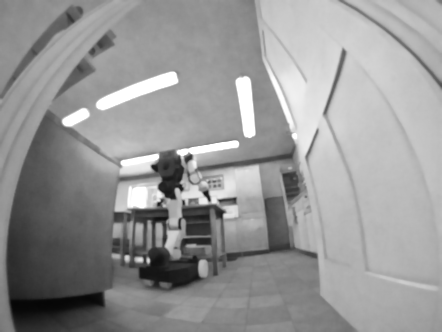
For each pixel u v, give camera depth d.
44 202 0.458
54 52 0.328
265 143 3.982
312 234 1.730
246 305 0.745
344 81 0.374
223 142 3.836
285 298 0.752
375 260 0.285
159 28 1.503
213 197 4.531
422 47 0.100
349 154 0.439
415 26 0.088
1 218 0.172
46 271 0.368
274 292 0.892
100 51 0.977
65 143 0.604
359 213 0.396
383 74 0.204
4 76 1.176
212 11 1.379
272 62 1.199
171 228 1.699
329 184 0.625
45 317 0.264
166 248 1.365
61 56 0.354
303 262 1.659
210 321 0.577
